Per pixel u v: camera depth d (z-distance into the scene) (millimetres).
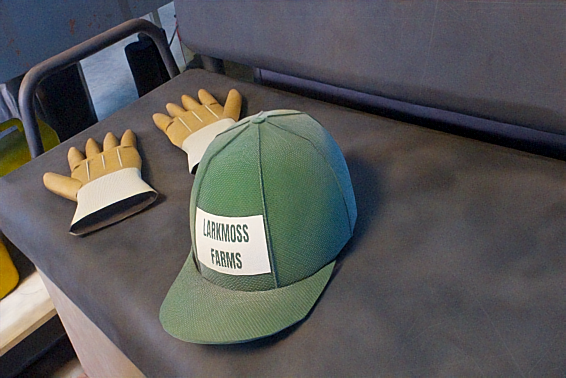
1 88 2055
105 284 610
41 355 1658
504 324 446
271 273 506
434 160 639
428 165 634
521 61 562
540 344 426
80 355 1052
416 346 447
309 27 760
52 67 942
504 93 585
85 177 748
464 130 838
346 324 480
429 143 668
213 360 486
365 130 726
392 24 658
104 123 933
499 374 414
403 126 713
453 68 618
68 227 705
